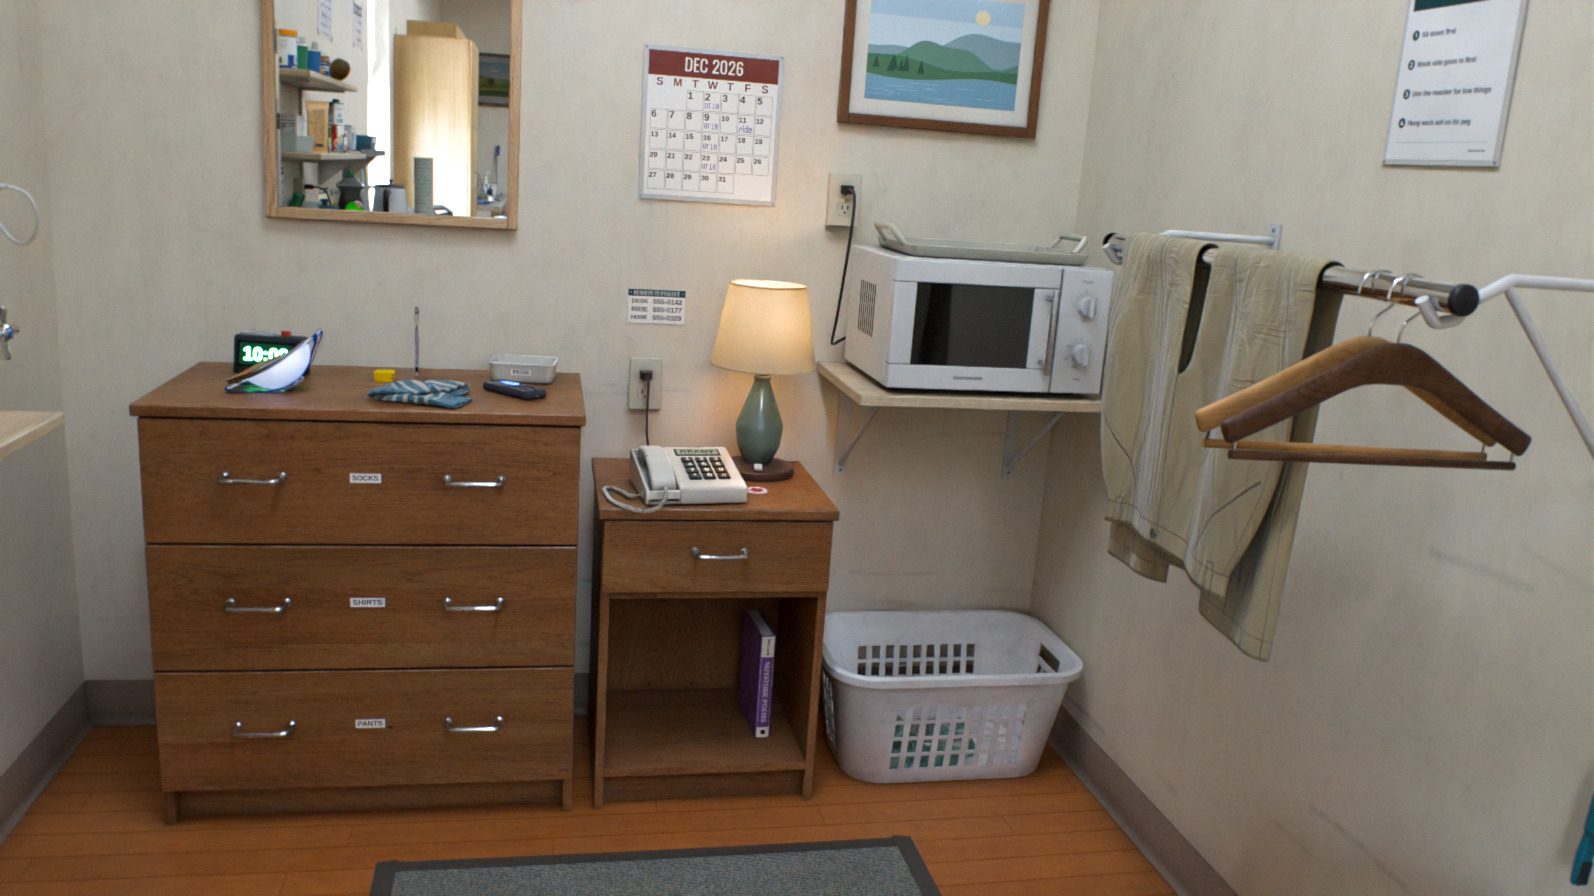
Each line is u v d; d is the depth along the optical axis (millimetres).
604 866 2166
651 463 2268
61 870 2027
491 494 2150
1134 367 1823
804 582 2321
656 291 2572
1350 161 1790
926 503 2825
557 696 2269
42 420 1751
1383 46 1719
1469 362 1548
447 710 2230
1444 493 1588
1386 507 1700
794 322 2397
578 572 2690
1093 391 2421
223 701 2139
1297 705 1892
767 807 2418
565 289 2534
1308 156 1891
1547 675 1413
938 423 2783
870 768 2527
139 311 2370
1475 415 1317
